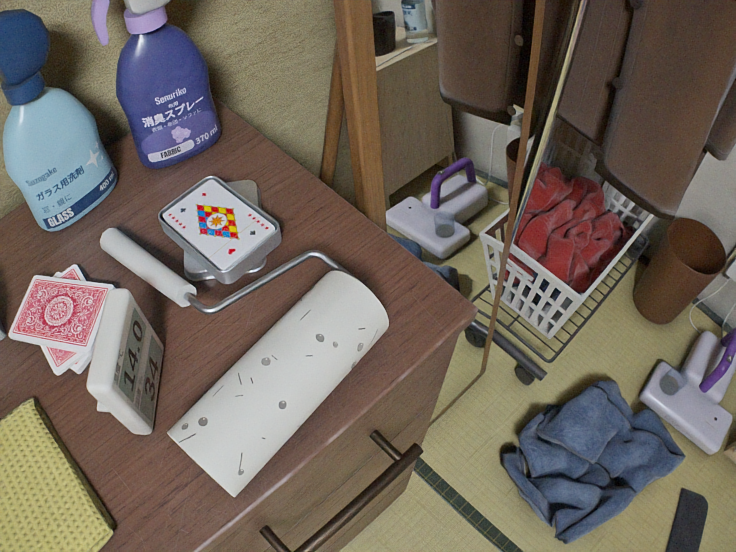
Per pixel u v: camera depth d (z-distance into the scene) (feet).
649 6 1.723
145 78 1.404
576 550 3.178
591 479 3.343
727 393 3.828
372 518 3.001
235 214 1.462
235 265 1.360
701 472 3.453
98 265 1.459
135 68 1.373
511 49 1.831
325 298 1.189
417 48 1.482
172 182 1.651
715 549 3.101
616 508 3.051
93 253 1.484
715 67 1.591
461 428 3.695
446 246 2.312
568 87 2.446
